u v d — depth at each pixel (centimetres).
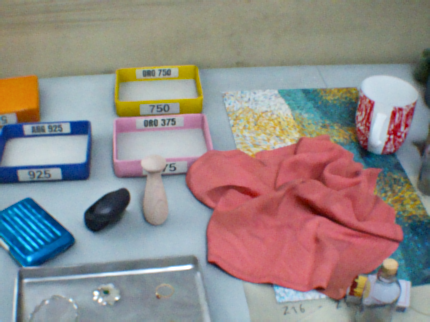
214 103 102.2
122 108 96.9
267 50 112.2
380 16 111.0
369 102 87.8
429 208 83.6
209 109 100.7
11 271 71.9
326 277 70.7
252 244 76.1
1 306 67.5
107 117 98.0
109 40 106.4
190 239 77.7
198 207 82.4
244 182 83.9
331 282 71.9
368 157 91.9
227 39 109.7
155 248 76.3
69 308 67.7
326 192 78.9
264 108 101.1
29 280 70.4
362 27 111.9
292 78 109.4
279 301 70.1
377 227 76.4
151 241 77.2
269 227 79.2
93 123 96.6
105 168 88.1
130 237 77.6
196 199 83.6
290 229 77.7
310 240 77.6
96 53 107.6
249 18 107.8
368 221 80.5
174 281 71.7
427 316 68.7
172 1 103.8
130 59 109.3
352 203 78.8
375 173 85.8
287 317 68.5
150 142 92.3
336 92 106.0
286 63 114.4
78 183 85.3
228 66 113.1
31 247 72.4
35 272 70.0
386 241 77.4
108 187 84.9
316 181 80.7
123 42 107.1
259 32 109.8
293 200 81.3
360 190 78.0
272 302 70.2
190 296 70.0
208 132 90.5
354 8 109.3
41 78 107.0
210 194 81.6
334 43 113.2
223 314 68.6
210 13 106.2
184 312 68.2
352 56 115.4
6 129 90.8
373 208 81.8
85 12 102.6
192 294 70.3
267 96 104.0
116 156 87.2
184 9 105.1
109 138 93.7
